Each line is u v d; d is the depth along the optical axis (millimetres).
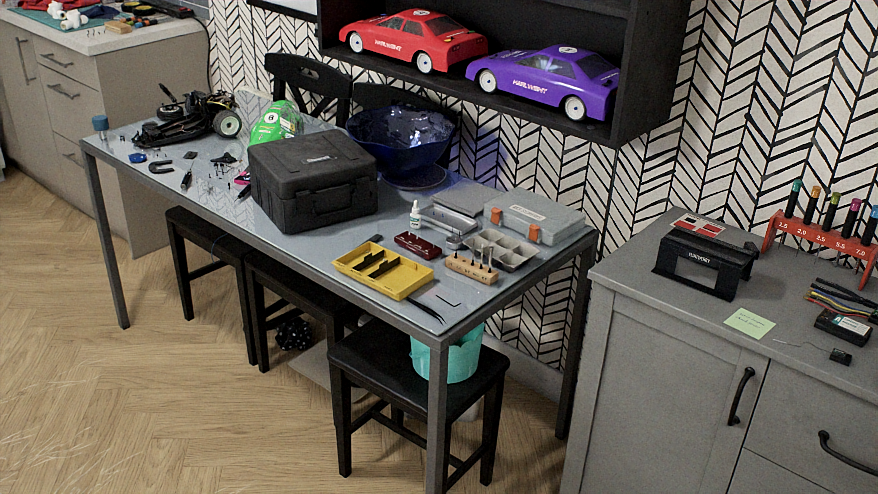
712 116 1834
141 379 2568
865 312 1584
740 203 1869
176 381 2565
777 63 1689
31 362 2622
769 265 1733
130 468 2235
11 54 3256
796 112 1702
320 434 2379
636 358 1723
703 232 1848
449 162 2463
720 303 1598
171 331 2795
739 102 1778
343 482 2219
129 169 2265
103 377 2570
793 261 1751
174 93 3061
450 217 2041
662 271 1692
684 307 1582
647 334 1678
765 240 1758
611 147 1736
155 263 3180
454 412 1835
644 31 1633
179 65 3033
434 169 2279
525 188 2298
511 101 1928
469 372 1929
